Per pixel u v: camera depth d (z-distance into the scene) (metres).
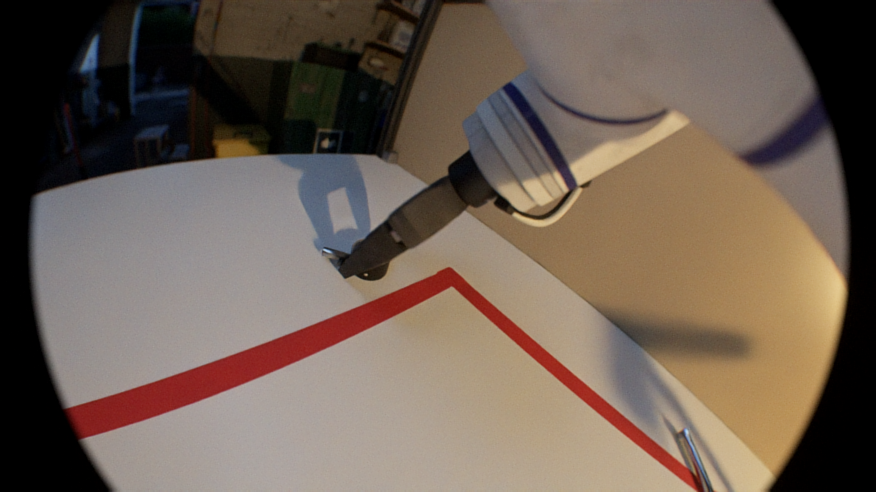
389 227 0.183
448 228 0.504
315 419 0.148
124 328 0.100
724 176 0.230
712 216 0.260
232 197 0.325
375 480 0.125
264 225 0.307
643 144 0.118
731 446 0.163
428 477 0.138
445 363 0.241
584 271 0.453
